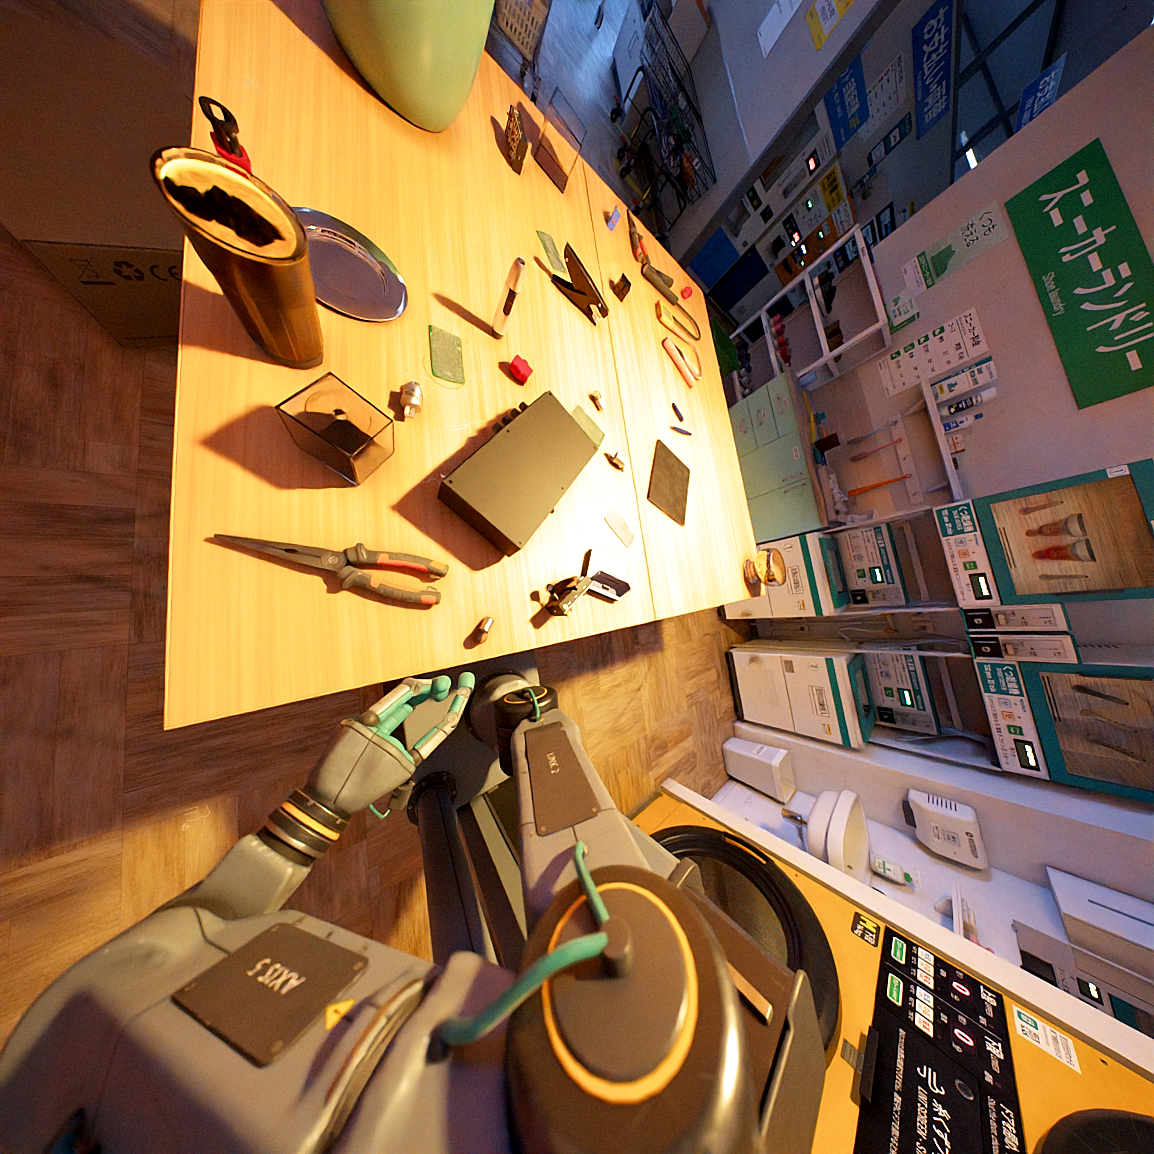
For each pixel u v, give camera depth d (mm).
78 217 559
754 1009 228
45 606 597
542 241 669
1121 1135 466
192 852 657
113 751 617
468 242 540
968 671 1643
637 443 768
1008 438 1499
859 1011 683
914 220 1727
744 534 1104
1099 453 1300
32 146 538
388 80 447
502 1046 106
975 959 739
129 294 649
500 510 408
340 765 239
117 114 614
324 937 161
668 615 724
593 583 566
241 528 298
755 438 2100
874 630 1922
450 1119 91
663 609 716
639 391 819
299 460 336
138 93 639
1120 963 887
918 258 1722
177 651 259
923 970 730
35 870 542
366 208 432
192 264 306
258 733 753
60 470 635
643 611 668
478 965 133
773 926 1112
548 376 609
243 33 370
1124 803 1099
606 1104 82
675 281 1119
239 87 358
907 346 1779
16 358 623
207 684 266
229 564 288
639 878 150
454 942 253
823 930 823
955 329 1622
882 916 865
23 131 534
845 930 847
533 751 322
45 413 635
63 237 544
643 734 1616
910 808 1372
